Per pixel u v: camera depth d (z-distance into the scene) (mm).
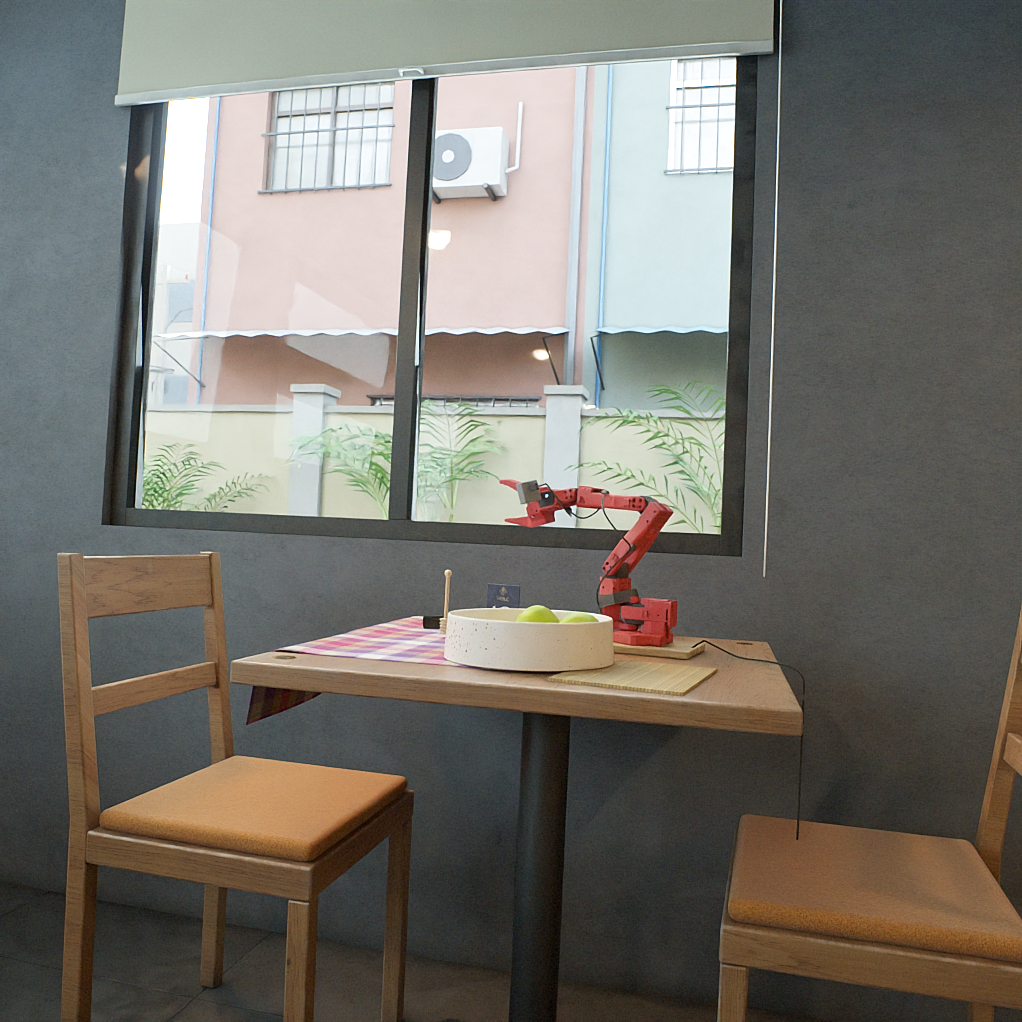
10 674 2147
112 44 2160
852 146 1744
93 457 2117
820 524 1728
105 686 1413
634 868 1782
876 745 1687
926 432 1690
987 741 1641
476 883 1856
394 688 1064
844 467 1722
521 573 1862
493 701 1035
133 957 1798
